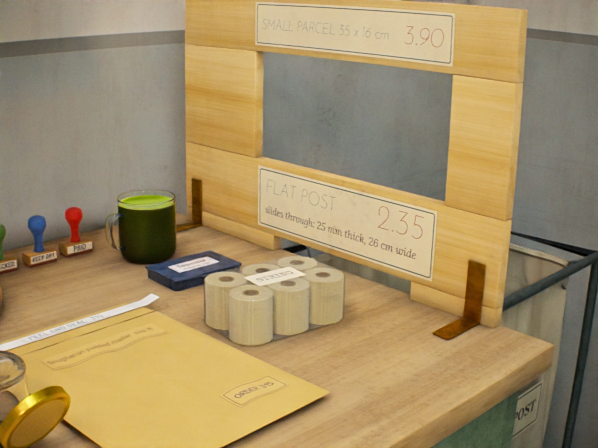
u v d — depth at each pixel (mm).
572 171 1891
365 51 1062
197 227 1386
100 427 728
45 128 1267
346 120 1773
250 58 1226
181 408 764
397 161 1934
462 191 996
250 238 1309
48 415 667
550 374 1415
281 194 1235
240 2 1218
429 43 986
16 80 1211
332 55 1106
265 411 769
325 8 1097
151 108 1405
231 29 1245
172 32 1398
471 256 1004
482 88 945
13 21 1182
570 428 1482
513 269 1493
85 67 1293
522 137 1974
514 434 1344
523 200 2007
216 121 1314
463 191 994
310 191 1189
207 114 1327
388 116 1873
